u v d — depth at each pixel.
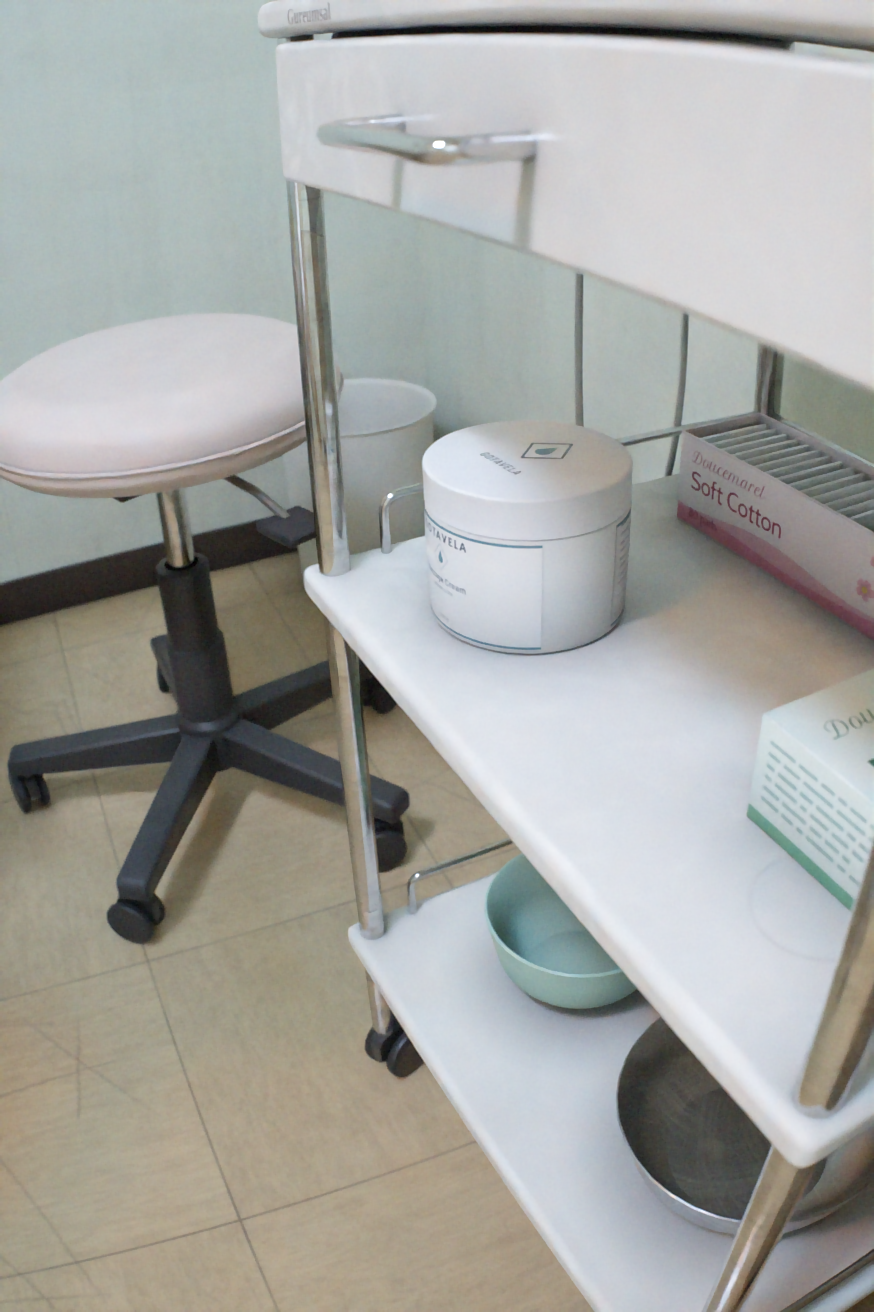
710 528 0.648
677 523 0.669
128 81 1.230
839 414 0.827
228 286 1.435
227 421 0.828
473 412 1.500
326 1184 0.789
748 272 0.233
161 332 0.979
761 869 0.416
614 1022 0.711
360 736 0.689
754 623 0.569
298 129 0.453
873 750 0.392
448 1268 0.721
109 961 0.992
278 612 1.527
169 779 1.068
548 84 0.277
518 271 1.267
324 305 0.544
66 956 0.996
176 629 1.057
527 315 1.278
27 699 1.368
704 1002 0.363
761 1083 0.332
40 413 0.832
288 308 1.487
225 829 1.153
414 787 1.204
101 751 1.127
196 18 1.220
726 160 0.226
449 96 0.327
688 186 0.241
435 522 0.540
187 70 1.254
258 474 1.596
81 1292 0.690
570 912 0.782
